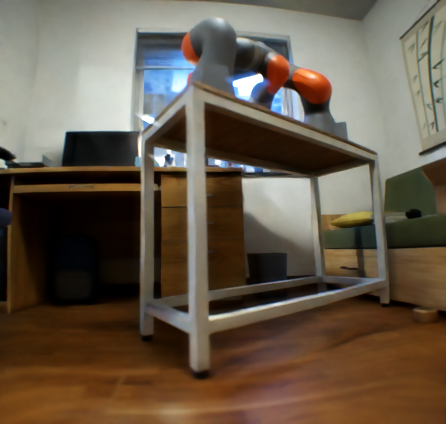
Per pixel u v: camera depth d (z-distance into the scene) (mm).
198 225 704
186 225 1415
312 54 2440
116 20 2260
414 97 2006
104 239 1936
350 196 2299
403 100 2143
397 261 1271
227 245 1427
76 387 585
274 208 2207
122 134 1979
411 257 1176
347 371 643
